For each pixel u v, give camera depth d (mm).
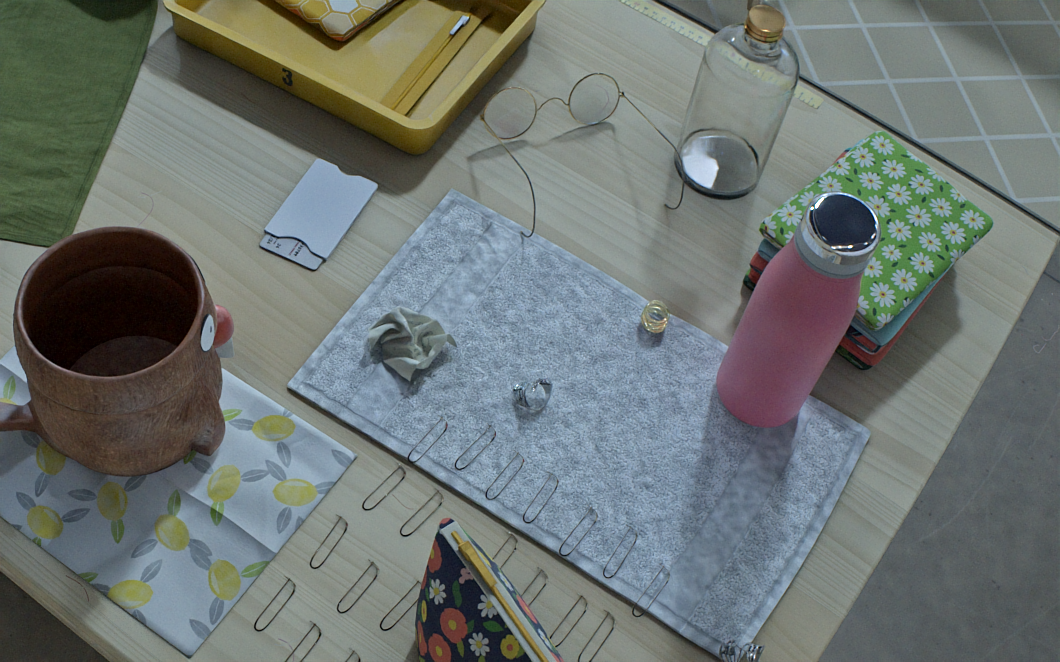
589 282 1063
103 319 1046
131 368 1046
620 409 1008
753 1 2248
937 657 1706
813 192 1011
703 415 1001
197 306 964
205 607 959
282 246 1100
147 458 973
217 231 1114
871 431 989
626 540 958
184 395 937
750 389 953
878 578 1766
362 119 1139
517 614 804
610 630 931
